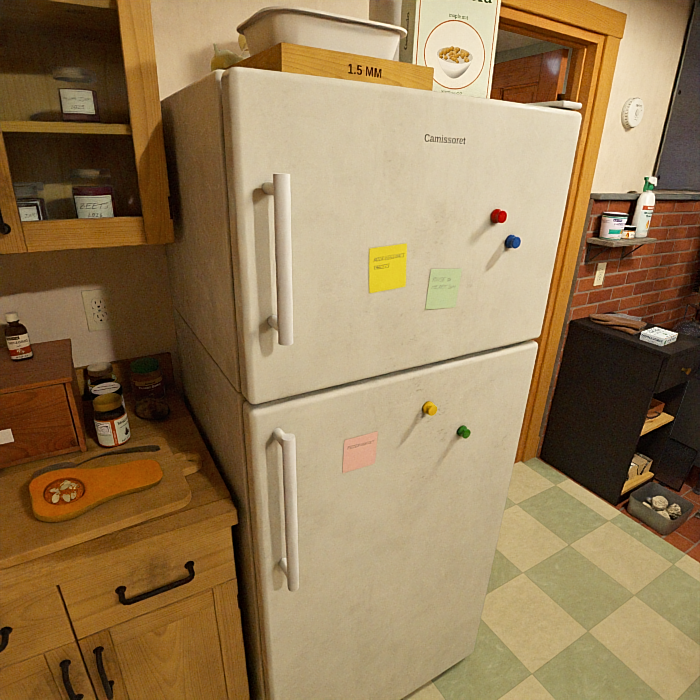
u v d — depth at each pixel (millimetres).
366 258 751
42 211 973
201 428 1187
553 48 3319
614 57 1841
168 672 1008
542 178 891
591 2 1677
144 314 1289
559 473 2498
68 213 1101
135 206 1171
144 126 840
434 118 723
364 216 722
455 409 1004
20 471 978
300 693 1091
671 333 2041
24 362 1030
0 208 746
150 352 1334
